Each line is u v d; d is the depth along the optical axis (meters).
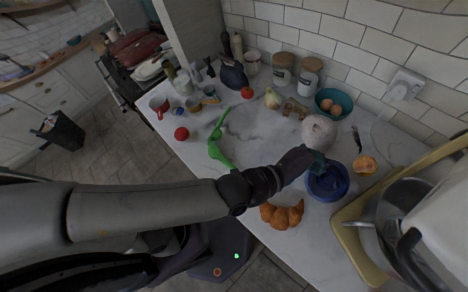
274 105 0.606
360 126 0.567
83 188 0.164
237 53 0.815
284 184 0.307
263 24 0.666
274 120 0.628
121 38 1.263
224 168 0.539
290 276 0.972
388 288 0.294
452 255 0.136
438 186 0.194
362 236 0.283
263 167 0.310
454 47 0.290
